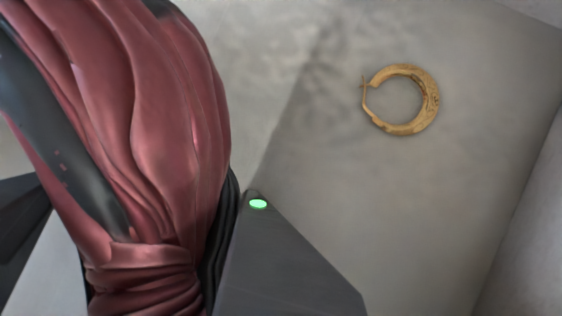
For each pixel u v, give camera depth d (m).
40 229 0.117
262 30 0.164
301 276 0.089
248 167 0.162
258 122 0.163
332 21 0.164
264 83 0.163
